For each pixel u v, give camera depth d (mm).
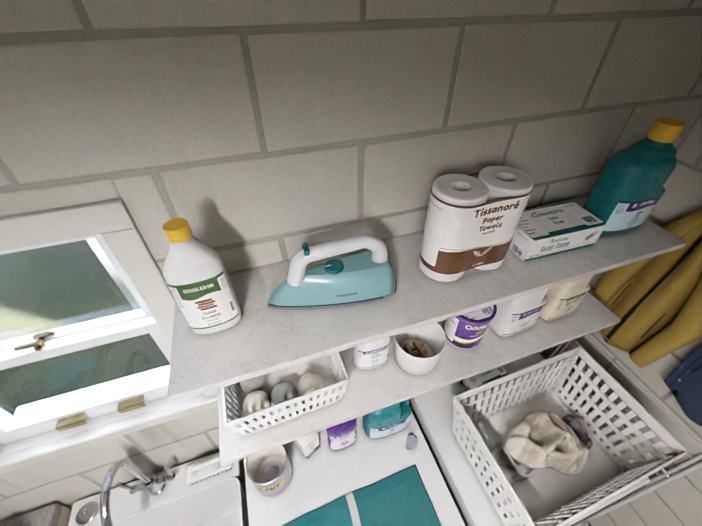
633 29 751
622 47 771
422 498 1134
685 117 1010
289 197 725
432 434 1294
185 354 629
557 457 1106
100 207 593
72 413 968
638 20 741
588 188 1071
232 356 626
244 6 495
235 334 664
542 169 941
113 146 553
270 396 912
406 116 697
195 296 588
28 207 566
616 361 1471
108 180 582
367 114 666
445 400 1397
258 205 712
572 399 1351
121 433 1039
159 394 1047
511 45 677
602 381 1560
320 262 828
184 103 548
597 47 749
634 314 1266
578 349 1284
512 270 810
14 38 439
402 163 768
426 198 861
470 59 666
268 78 566
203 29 498
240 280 778
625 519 1605
